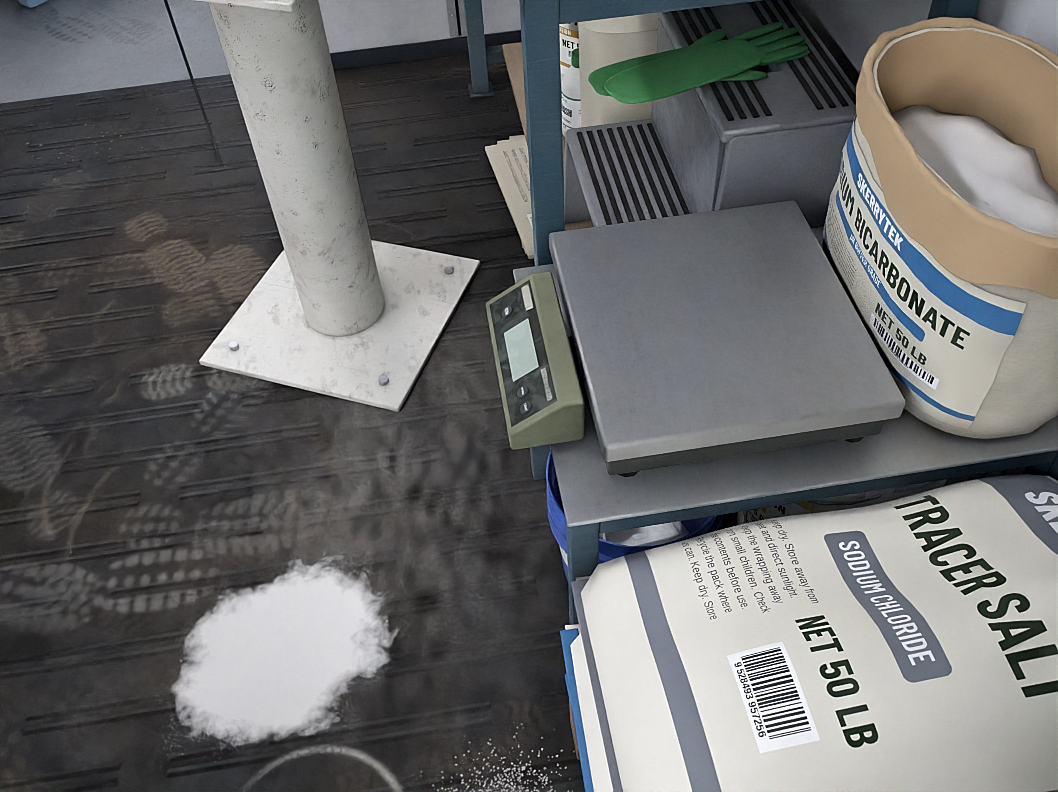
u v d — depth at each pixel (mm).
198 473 1652
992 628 844
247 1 1248
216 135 2344
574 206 1818
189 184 2214
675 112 1537
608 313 1116
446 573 1497
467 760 1302
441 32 2496
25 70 2605
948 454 1060
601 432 1001
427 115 2355
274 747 1326
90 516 1602
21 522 1601
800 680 837
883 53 1073
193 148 2311
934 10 1167
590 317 1113
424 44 2509
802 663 849
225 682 1393
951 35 1105
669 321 1103
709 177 1400
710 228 1209
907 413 1101
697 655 889
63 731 1356
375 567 1510
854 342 1067
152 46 2656
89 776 1311
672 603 969
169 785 1298
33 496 1636
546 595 1463
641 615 971
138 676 1406
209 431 1714
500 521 1556
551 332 1106
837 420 1011
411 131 2313
